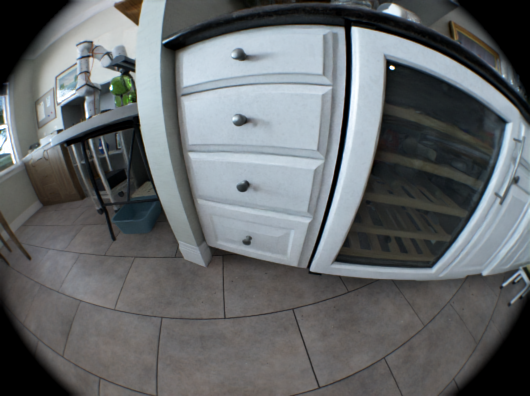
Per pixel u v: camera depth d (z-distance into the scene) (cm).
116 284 49.2
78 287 39.3
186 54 26.2
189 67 28.1
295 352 34.4
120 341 27.4
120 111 36.3
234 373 27.6
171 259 68.6
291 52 22.2
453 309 28.6
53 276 35.8
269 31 20.7
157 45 22.8
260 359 32.6
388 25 11.3
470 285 33.1
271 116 30.9
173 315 43.8
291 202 40.6
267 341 38.5
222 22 18.6
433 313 32.5
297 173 36.1
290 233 47.1
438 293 39.7
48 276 33.7
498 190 14.7
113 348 23.6
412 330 30.5
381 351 28.0
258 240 52.0
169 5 15.8
